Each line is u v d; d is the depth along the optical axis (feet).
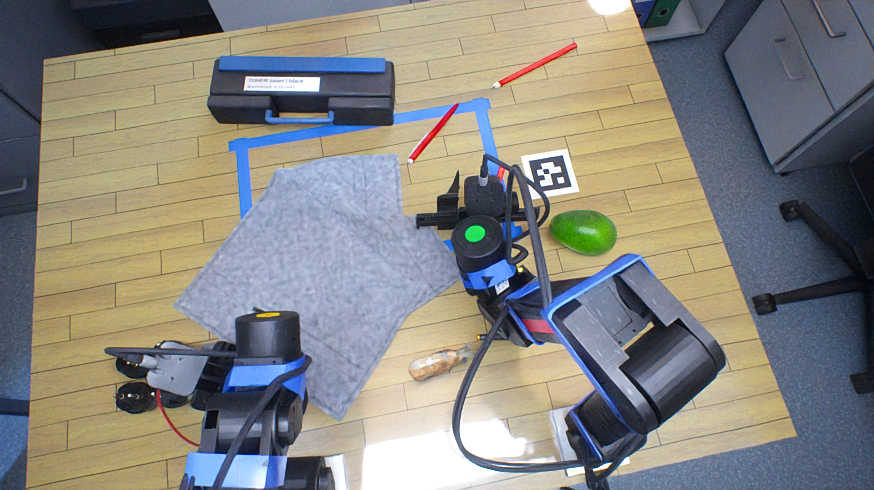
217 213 2.999
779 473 4.758
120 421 2.646
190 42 3.361
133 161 3.096
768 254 5.406
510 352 2.770
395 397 2.694
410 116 3.206
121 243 2.938
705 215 3.022
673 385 1.414
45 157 3.099
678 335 1.464
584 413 2.072
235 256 2.906
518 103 3.243
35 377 2.709
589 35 3.406
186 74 3.286
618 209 3.029
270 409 1.607
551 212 3.019
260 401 1.578
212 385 1.981
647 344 1.480
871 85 4.262
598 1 3.492
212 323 2.790
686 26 5.934
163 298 2.843
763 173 5.692
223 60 3.070
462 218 2.556
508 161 3.118
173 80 3.272
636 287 1.512
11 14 4.156
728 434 2.653
